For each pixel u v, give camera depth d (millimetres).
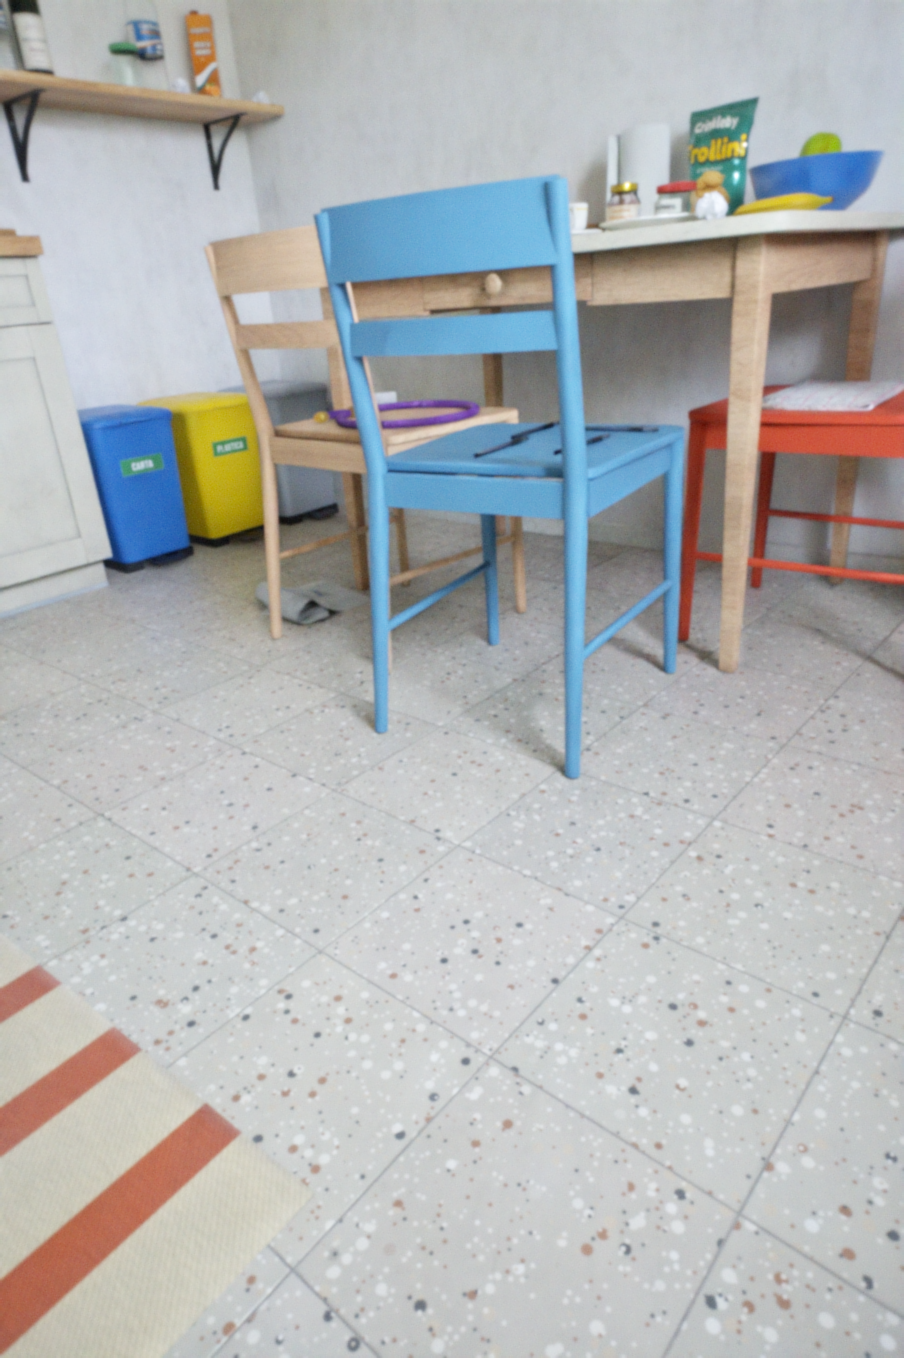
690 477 1612
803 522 2076
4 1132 800
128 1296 660
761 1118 761
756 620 1826
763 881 1051
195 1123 792
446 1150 753
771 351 1986
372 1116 789
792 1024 851
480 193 1012
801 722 1408
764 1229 675
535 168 2201
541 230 1004
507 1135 762
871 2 1654
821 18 1712
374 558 1368
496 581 1743
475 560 2377
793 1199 695
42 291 2053
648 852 1119
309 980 952
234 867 1153
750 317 1348
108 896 1116
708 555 1655
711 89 1879
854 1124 750
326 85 2530
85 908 1097
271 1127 787
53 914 1091
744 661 1641
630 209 1800
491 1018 884
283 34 2566
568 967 942
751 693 1516
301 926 1034
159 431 2450
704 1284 642
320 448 1663
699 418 1558
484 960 961
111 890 1127
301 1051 863
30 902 1117
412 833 1196
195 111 2510
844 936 957
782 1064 810
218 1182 738
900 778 1237
